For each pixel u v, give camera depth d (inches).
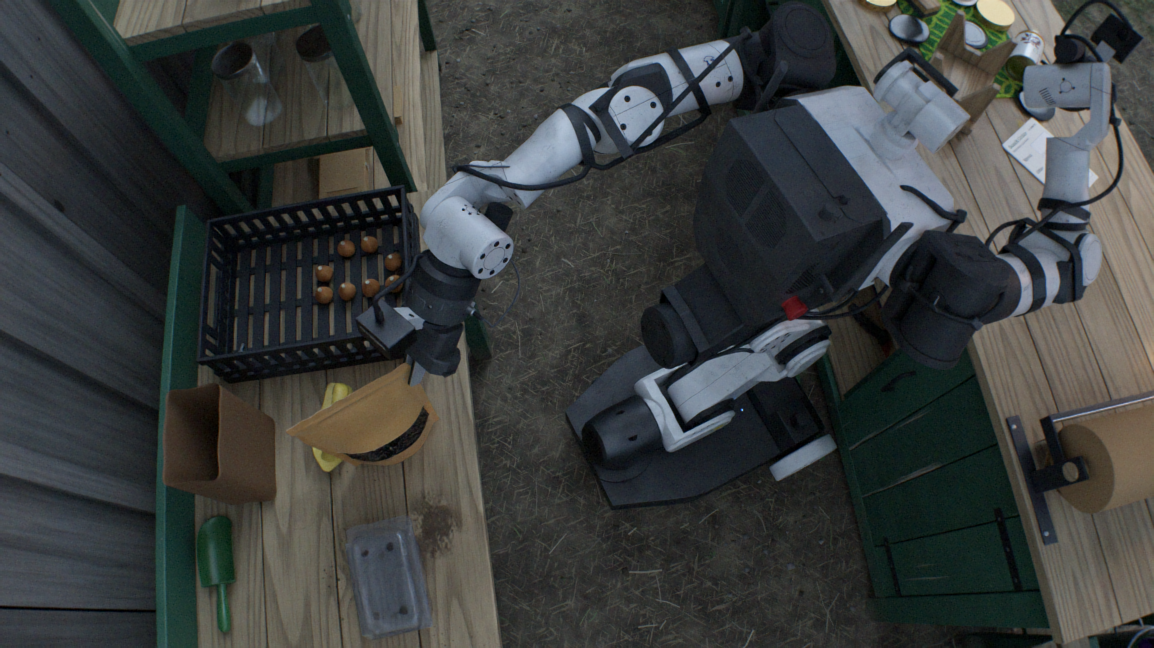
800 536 75.62
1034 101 35.48
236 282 52.41
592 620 72.77
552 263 88.77
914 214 32.28
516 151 33.92
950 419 52.21
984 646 66.71
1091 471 37.31
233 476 39.98
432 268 33.86
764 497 77.38
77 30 36.75
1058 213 35.80
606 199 92.22
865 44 56.84
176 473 39.68
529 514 77.17
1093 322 46.75
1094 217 50.20
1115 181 34.04
